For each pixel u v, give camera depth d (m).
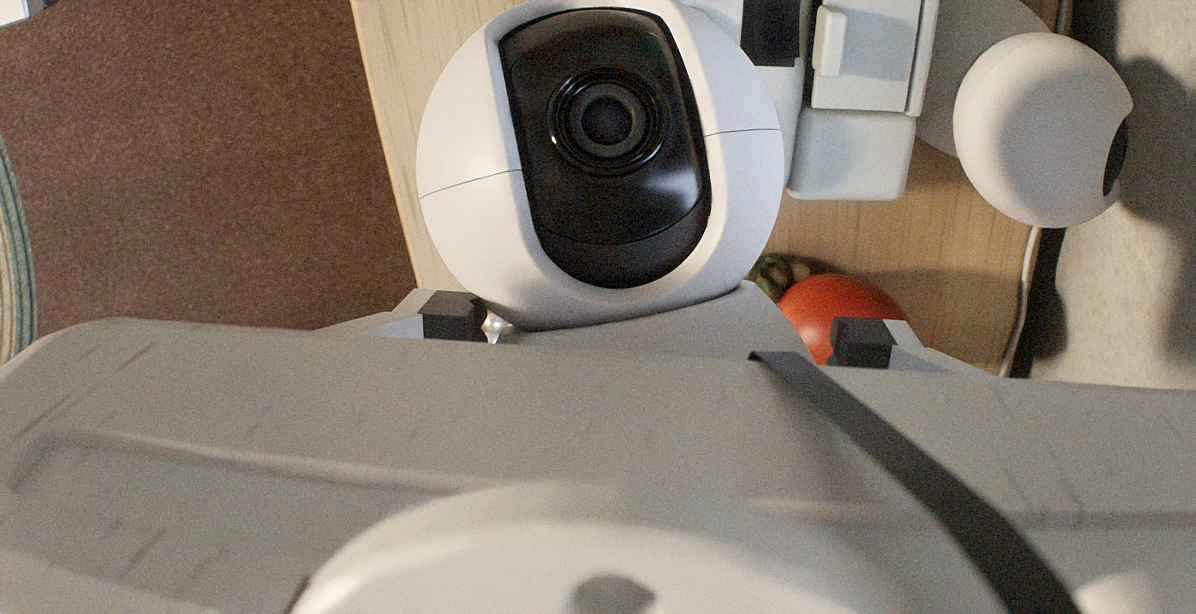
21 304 1.111
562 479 0.058
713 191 0.144
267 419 0.092
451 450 0.087
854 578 0.054
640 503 0.055
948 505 0.060
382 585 0.055
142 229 1.064
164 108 0.958
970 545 0.054
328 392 0.099
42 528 0.067
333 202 1.069
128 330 0.114
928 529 0.080
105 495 0.078
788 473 0.085
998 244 0.391
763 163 0.147
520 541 0.053
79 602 0.058
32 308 1.120
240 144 1.004
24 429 0.085
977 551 0.053
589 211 0.141
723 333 0.149
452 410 0.096
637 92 0.140
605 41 0.142
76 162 0.985
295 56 0.939
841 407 0.088
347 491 0.083
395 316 0.148
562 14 0.156
